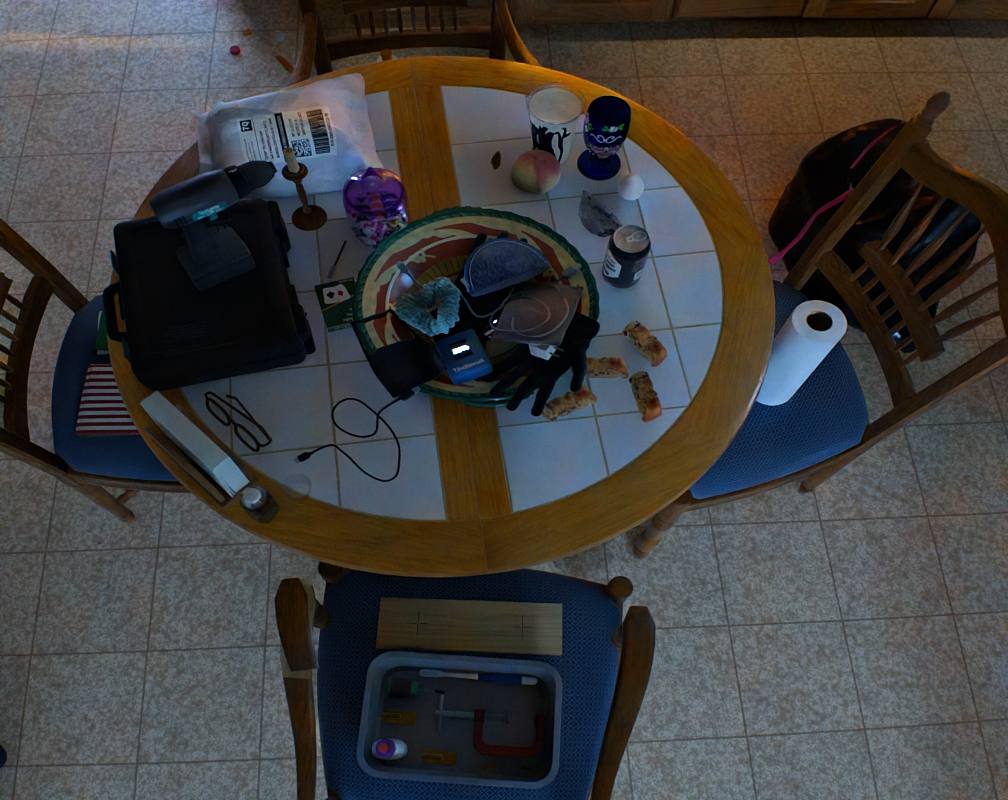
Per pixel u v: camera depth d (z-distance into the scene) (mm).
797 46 2810
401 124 1687
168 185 1619
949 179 1469
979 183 1421
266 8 2855
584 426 1425
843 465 1904
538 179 1562
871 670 1997
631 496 1375
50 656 1990
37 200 2523
